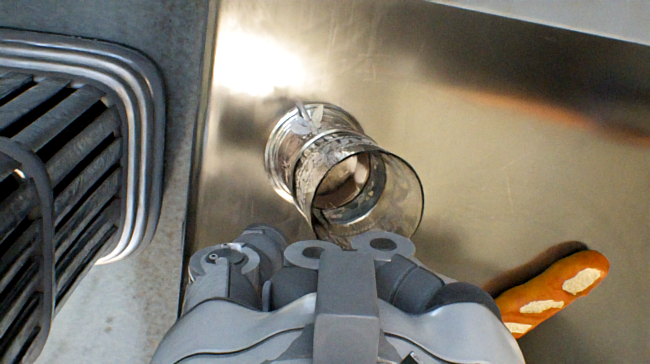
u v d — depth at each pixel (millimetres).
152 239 1209
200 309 153
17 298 561
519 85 434
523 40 424
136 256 1334
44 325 663
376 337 118
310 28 380
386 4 389
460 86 422
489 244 471
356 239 195
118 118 991
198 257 204
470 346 141
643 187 497
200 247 404
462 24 407
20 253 562
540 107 445
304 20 377
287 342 131
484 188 453
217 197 397
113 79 1004
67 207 723
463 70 418
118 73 1036
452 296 162
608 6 425
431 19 400
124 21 1179
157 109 1118
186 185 1316
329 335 118
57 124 753
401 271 176
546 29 426
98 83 977
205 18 374
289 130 384
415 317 151
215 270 194
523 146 452
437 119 425
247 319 150
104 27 1173
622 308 534
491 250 473
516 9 406
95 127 866
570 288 481
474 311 150
